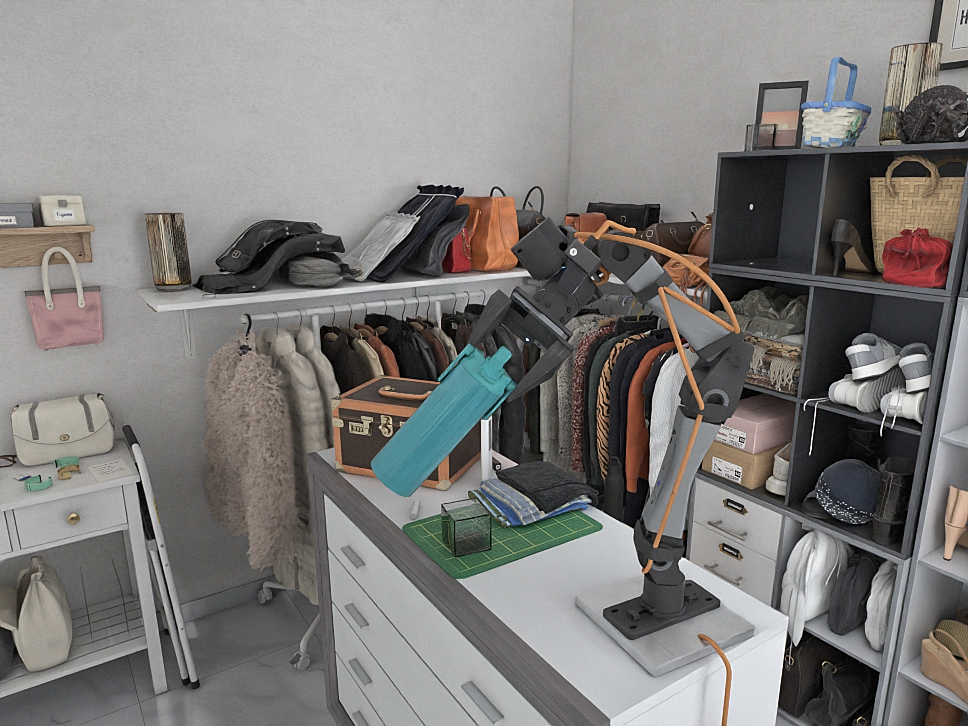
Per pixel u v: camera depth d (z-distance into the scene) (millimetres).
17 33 2023
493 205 2655
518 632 1088
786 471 2097
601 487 3307
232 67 2367
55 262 2183
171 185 2339
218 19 2312
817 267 1883
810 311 1914
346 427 1650
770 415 2206
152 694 2310
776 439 2218
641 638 1045
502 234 2726
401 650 1474
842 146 1902
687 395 998
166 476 2537
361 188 2723
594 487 3307
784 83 2068
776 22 2321
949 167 1872
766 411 2244
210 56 2322
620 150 2995
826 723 2059
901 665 1892
